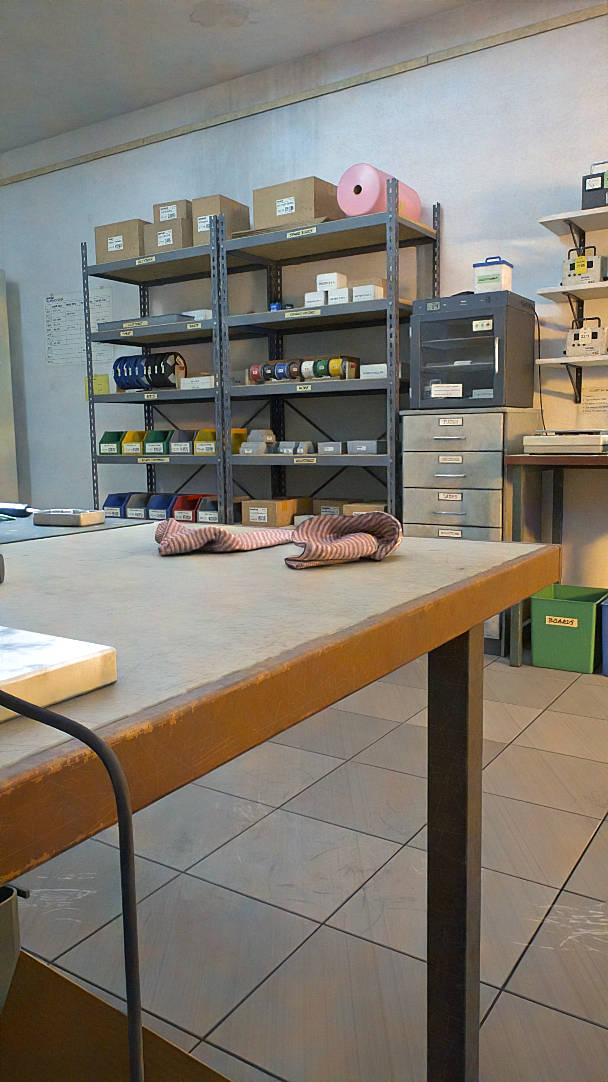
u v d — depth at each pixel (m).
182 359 4.234
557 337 3.423
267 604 0.513
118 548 0.786
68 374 5.067
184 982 1.330
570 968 1.349
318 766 2.189
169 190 4.465
